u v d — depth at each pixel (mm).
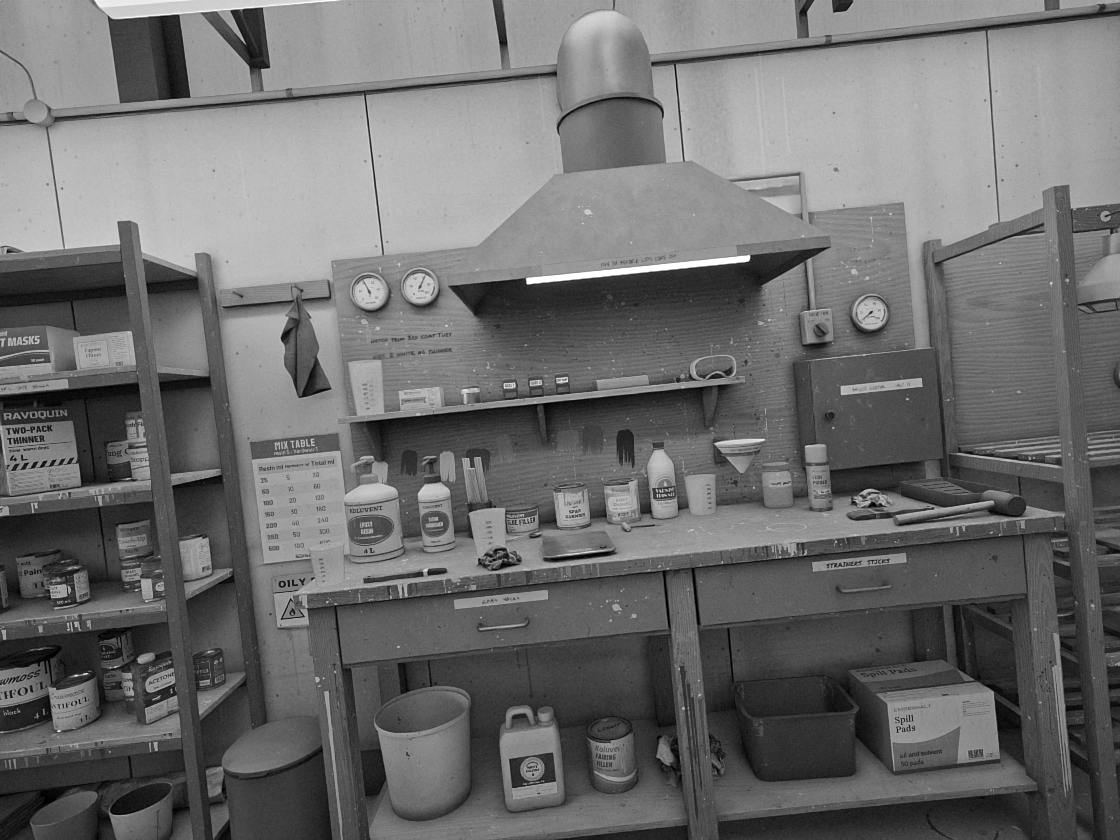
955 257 2057
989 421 2172
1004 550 1621
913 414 2031
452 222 2157
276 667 2201
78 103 2360
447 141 2148
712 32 2385
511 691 2214
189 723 1789
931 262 2133
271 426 2173
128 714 1942
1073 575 1675
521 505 2073
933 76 2162
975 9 2393
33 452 1832
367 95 2140
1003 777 1715
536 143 2152
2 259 1742
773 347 2161
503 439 2159
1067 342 1623
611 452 2166
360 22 2356
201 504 2179
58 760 1788
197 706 1818
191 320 2158
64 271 1896
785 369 2164
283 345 2165
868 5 2387
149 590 1820
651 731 2109
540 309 2146
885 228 2152
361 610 1605
